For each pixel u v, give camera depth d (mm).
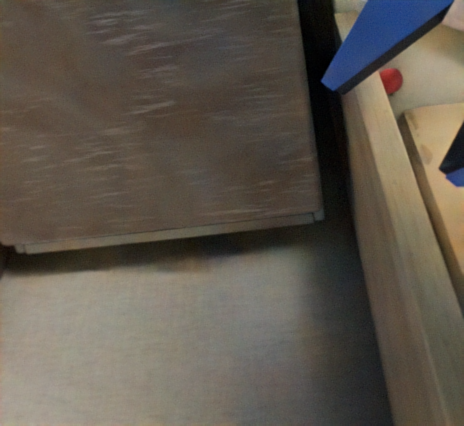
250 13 583
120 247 800
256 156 644
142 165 652
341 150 814
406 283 343
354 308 667
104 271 769
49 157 652
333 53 705
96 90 619
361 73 117
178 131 635
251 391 604
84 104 625
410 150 612
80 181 662
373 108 475
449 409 274
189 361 644
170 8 583
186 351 655
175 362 645
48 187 667
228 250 767
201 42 595
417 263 346
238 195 664
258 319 675
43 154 650
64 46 601
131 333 685
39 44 601
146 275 753
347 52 114
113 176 659
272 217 706
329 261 727
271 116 625
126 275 758
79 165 654
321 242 754
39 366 666
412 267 344
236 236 785
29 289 763
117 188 664
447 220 518
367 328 643
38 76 615
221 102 620
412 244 358
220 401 601
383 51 108
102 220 682
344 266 717
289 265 732
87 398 625
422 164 584
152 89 617
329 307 673
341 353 624
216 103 621
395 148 432
